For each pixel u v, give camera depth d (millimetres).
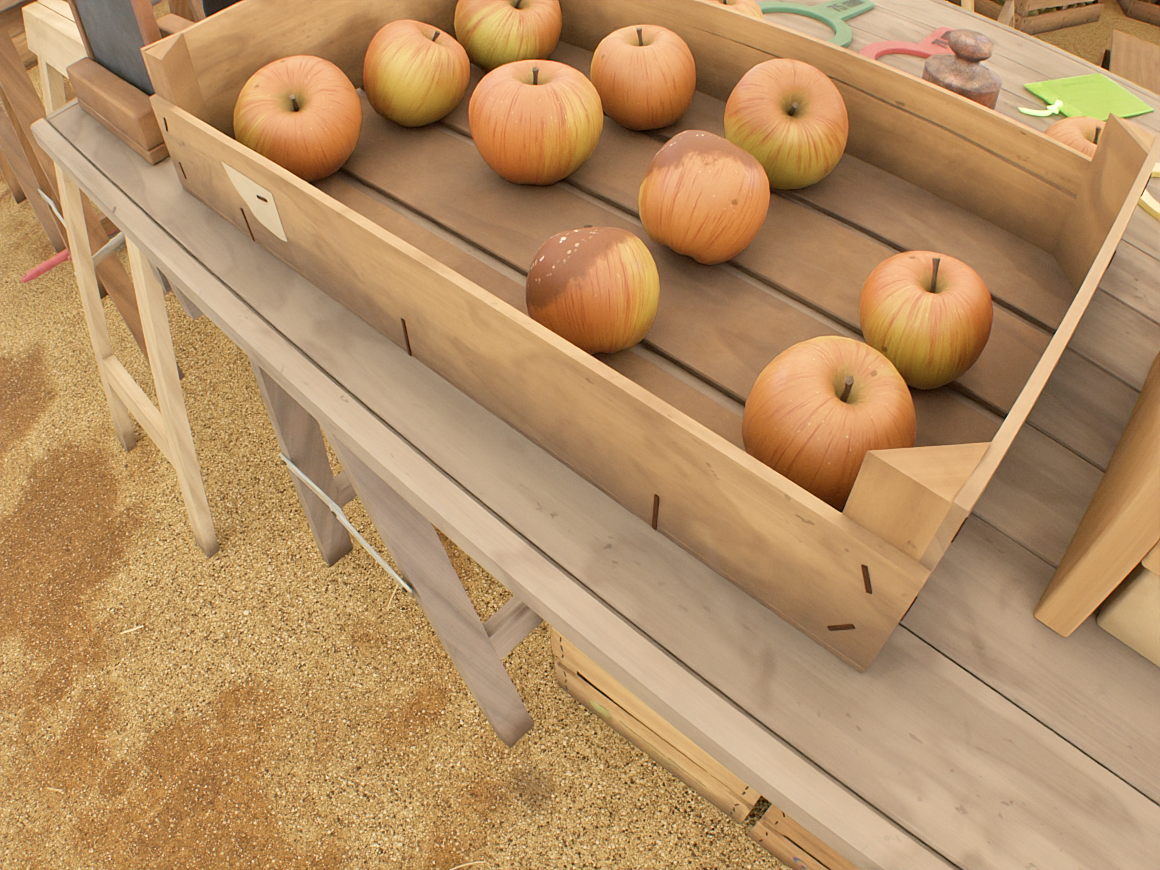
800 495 253
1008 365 379
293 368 390
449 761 1004
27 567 1175
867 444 282
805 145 420
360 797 972
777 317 400
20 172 1559
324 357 395
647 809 964
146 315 911
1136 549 242
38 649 1083
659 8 517
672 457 287
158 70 417
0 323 1560
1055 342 251
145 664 1078
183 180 486
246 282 433
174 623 1122
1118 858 237
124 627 1114
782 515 263
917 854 246
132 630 1111
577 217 452
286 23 483
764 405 301
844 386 301
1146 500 229
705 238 387
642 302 348
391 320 384
